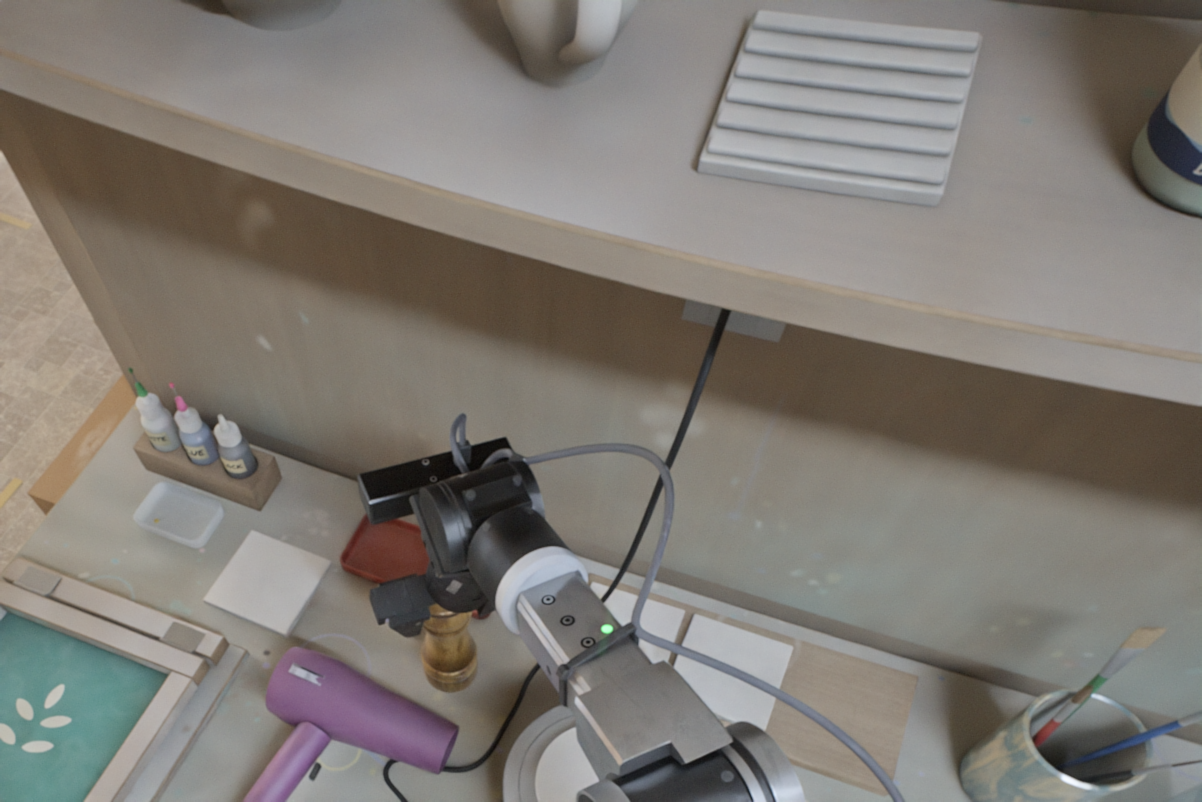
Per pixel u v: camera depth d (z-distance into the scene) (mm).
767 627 866
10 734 811
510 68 423
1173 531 628
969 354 358
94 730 811
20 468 1969
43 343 2135
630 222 377
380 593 637
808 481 706
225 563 918
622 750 370
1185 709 777
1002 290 351
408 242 665
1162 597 681
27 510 1918
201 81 423
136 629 850
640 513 820
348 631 878
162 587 906
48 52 432
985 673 831
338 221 677
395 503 593
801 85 400
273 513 946
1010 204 371
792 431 670
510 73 422
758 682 420
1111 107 391
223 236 742
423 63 427
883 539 730
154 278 826
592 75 417
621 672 402
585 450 486
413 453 885
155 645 830
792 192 381
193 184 710
